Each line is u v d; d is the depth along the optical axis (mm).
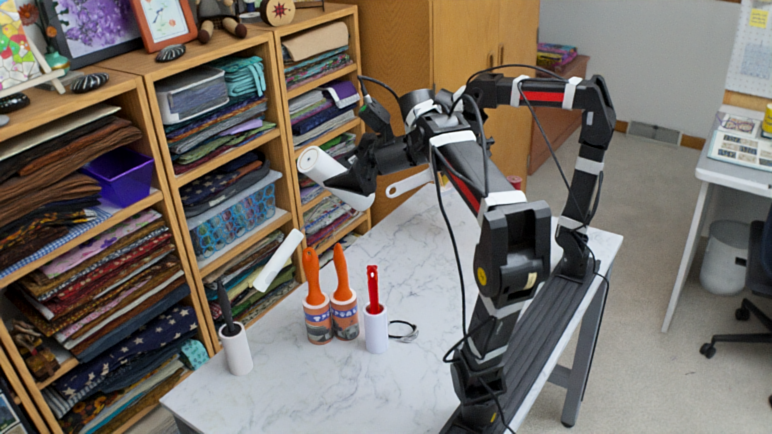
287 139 1797
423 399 1060
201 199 1642
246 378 1122
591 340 1631
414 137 893
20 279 1297
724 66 3294
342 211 2141
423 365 1135
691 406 1878
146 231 1458
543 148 3476
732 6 3110
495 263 699
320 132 1930
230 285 1781
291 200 1891
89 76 1236
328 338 1196
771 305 2285
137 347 1497
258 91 1643
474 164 776
